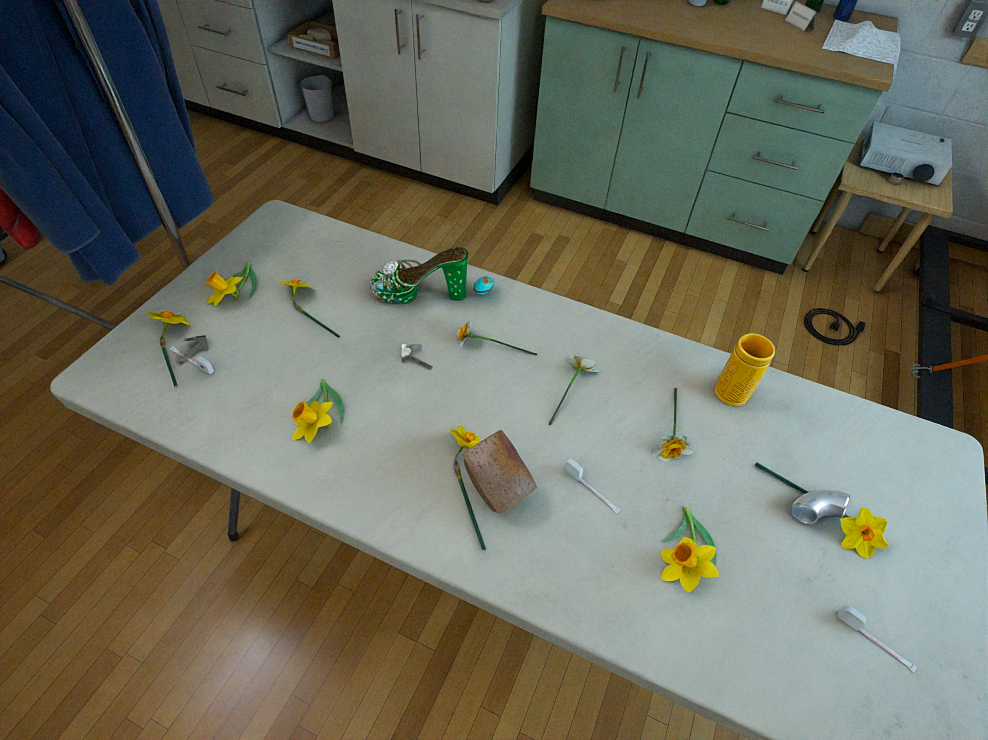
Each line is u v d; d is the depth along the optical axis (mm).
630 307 2579
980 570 1120
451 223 2889
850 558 1125
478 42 2384
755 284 2701
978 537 1162
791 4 2322
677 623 1039
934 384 2146
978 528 1174
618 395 1343
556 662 1686
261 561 1832
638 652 1008
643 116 2444
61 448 2048
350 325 1444
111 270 1525
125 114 1308
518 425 1283
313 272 1554
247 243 1614
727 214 2583
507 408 1309
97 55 1211
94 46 1199
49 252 2654
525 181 3130
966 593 1092
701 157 2460
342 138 3082
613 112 2484
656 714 1615
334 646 1690
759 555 1122
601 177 2712
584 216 2964
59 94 1298
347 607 1758
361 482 1184
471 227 2876
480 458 1113
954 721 961
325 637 1704
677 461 1242
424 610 1761
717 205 2573
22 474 1982
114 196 1526
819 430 1305
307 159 3178
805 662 1008
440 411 1297
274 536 1883
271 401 1297
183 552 1841
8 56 1204
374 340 1417
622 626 1033
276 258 1582
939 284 2484
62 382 1307
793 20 2266
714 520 1163
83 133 1387
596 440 1267
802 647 1023
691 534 1143
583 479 1208
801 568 1109
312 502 1154
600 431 1281
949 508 1199
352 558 1849
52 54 1253
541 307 1506
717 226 2640
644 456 1247
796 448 1273
